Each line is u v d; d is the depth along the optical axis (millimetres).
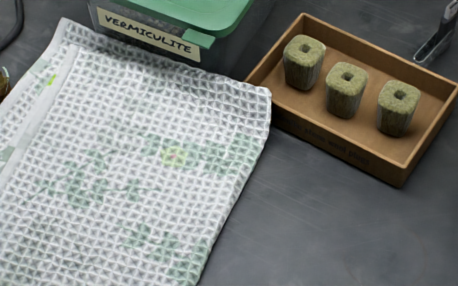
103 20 822
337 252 736
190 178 764
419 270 727
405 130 790
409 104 769
